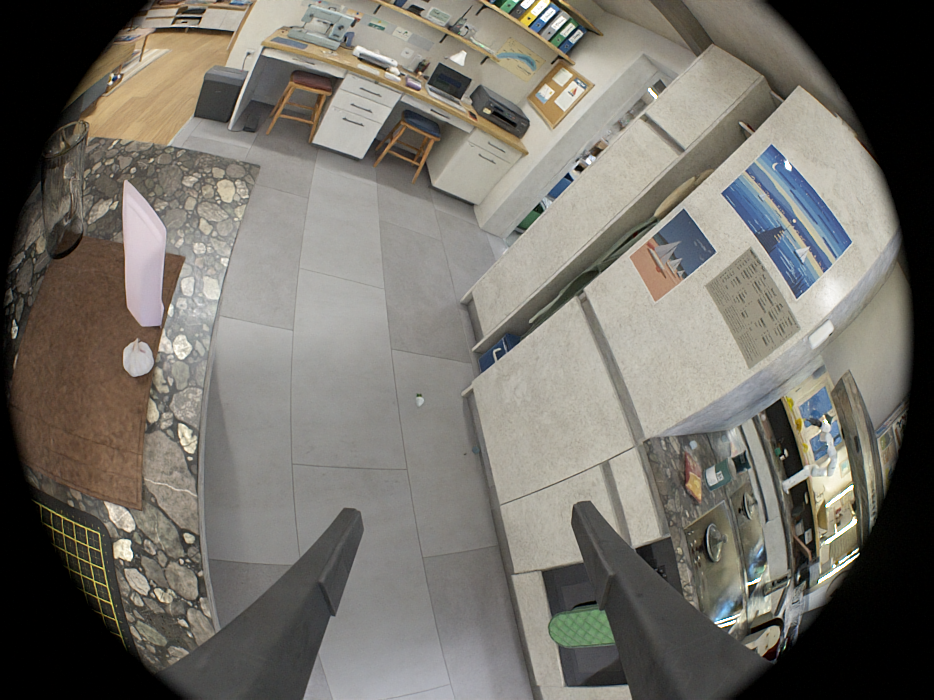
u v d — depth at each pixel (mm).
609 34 2156
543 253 1890
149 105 1693
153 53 1969
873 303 732
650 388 1129
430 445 1717
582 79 2367
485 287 2242
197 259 550
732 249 938
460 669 1110
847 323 824
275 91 2449
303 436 1394
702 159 1273
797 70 570
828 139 558
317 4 1871
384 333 1936
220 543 966
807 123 625
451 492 1633
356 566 1206
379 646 1038
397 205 2659
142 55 1744
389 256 2292
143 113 1626
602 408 1271
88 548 206
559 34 2221
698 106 1180
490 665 1176
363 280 2055
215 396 1252
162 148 602
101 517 254
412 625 1160
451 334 2219
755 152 847
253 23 1817
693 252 1059
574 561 1198
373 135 2498
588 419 1311
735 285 923
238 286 1565
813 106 573
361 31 2204
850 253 560
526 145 2845
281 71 2309
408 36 2327
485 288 2240
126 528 276
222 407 1248
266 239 1805
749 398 1115
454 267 2615
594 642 939
